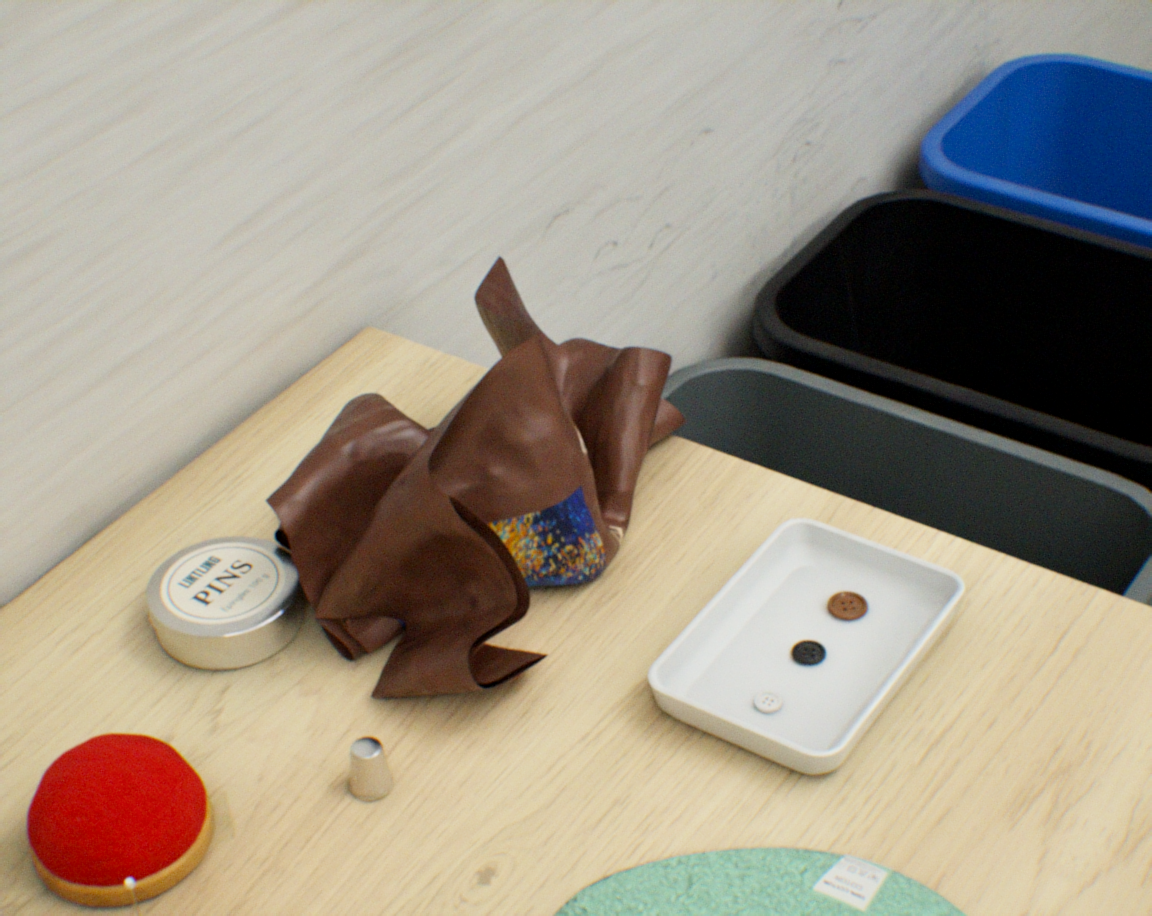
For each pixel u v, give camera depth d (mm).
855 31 1517
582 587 929
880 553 914
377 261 1103
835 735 845
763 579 917
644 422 963
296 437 1027
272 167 1004
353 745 825
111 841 778
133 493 995
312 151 1026
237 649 887
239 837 818
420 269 1140
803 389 1376
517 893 790
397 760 848
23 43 845
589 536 911
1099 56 2007
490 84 1139
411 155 1098
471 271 1184
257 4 957
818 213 1566
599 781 835
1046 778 827
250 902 791
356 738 859
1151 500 1263
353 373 1069
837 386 1369
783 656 883
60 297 910
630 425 960
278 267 1033
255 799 834
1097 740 843
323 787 838
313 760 850
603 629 907
